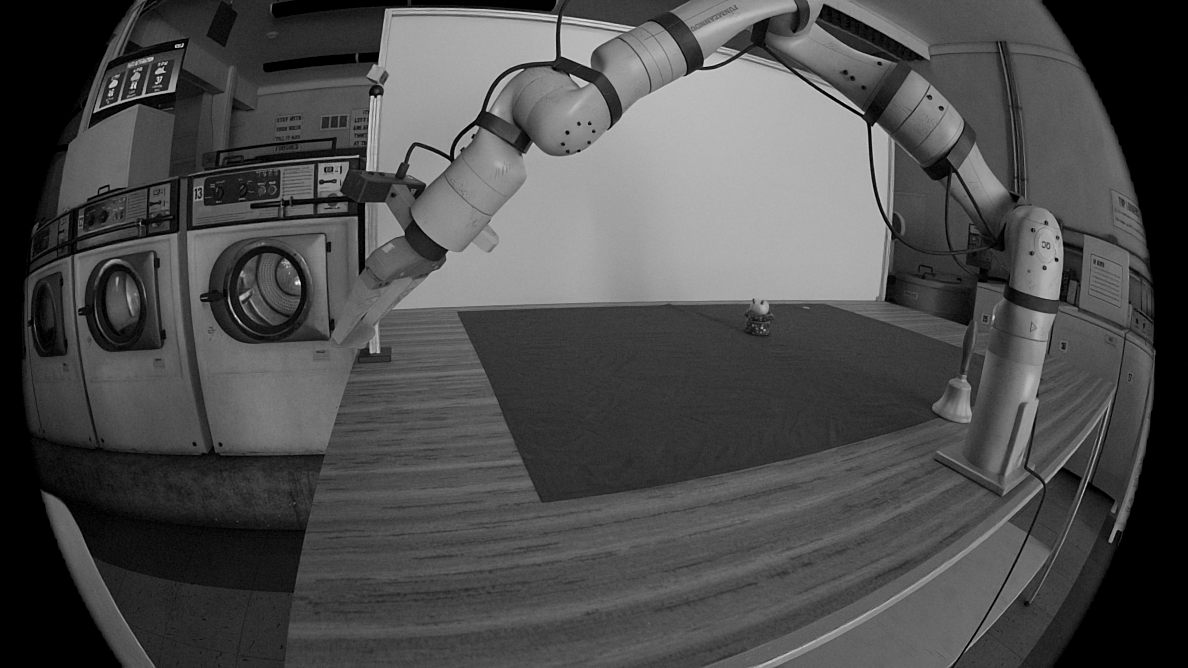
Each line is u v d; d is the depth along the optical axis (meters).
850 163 1.692
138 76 1.523
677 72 0.462
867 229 1.795
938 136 0.430
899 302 3.333
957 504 0.438
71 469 1.128
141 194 1.204
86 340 1.213
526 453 0.572
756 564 0.383
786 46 0.501
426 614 0.314
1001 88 2.583
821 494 0.488
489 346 0.999
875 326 1.366
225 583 1.194
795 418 0.690
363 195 0.471
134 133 1.413
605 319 1.279
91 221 1.104
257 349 1.520
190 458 1.473
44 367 1.080
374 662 0.261
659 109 1.412
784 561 0.384
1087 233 2.049
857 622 0.357
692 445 0.606
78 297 1.150
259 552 1.397
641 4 3.743
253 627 1.057
